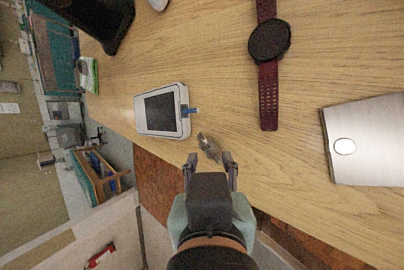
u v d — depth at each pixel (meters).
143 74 0.302
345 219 0.129
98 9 0.345
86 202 2.171
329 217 0.138
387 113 0.095
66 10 0.254
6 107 2.850
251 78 0.162
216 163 0.223
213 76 0.194
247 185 0.195
